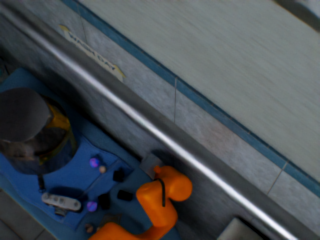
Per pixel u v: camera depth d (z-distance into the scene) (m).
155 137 0.570
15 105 1.796
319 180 1.190
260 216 0.536
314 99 0.959
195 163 0.555
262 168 1.338
